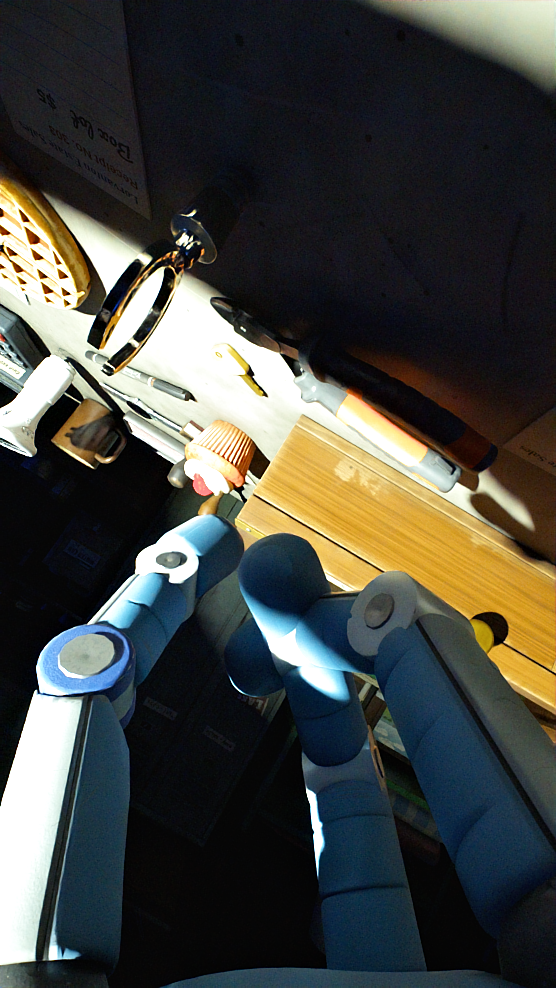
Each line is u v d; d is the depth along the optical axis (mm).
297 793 2253
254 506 342
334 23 125
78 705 77
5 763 1985
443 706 61
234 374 349
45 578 2378
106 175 230
